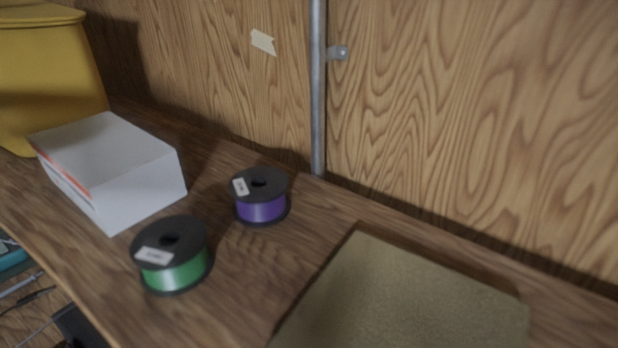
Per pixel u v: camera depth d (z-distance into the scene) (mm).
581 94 270
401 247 329
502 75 292
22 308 757
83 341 477
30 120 468
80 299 299
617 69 256
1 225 391
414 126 362
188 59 562
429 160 369
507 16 273
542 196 316
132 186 356
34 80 457
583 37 257
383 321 256
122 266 326
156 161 366
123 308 289
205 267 315
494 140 319
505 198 337
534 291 288
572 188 300
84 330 489
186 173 448
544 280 296
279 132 502
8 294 790
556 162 298
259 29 437
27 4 503
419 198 399
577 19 255
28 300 768
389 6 324
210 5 473
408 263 298
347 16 354
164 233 310
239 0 436
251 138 551
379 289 278
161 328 273
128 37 649
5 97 445
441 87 327
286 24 407
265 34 434
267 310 281
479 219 364
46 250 349
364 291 277
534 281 295
